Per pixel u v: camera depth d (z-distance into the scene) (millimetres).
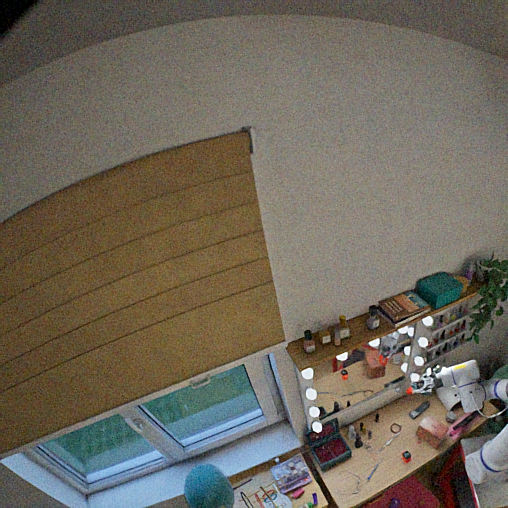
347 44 594
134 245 599
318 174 820
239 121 625
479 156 1052
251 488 1441
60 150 434
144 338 737
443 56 711
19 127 337
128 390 797
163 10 307
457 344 1810
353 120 756
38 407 639
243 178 645
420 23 548
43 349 578
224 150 585
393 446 1652
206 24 425
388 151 872
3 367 519
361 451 1642
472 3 354
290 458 1568
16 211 438
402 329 1322
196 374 901
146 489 1332
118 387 772
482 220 1302
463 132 945
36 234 448
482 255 1468
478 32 541
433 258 1288
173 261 672
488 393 1368
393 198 996
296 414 1478
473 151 1023
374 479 1508
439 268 1351
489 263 1401
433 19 501
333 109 710
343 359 1225
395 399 1922
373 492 1452
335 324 1233
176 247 659
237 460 1497
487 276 1334
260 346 967
